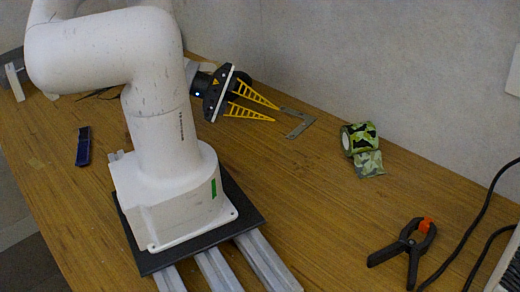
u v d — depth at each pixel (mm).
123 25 374
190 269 508
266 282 462
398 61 627
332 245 529
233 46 954
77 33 366
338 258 510
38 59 361
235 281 454
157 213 460
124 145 752
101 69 379
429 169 642
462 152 607
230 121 799
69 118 853
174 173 473
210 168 502
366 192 609
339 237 539
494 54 498
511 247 376
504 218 538
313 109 819
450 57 553
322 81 782
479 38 505
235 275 498
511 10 453
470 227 523
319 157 688
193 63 724
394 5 586
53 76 369
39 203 624
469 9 498
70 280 495
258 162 686
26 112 894
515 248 372
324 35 723
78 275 502
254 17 848
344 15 668
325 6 690
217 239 502
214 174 499
